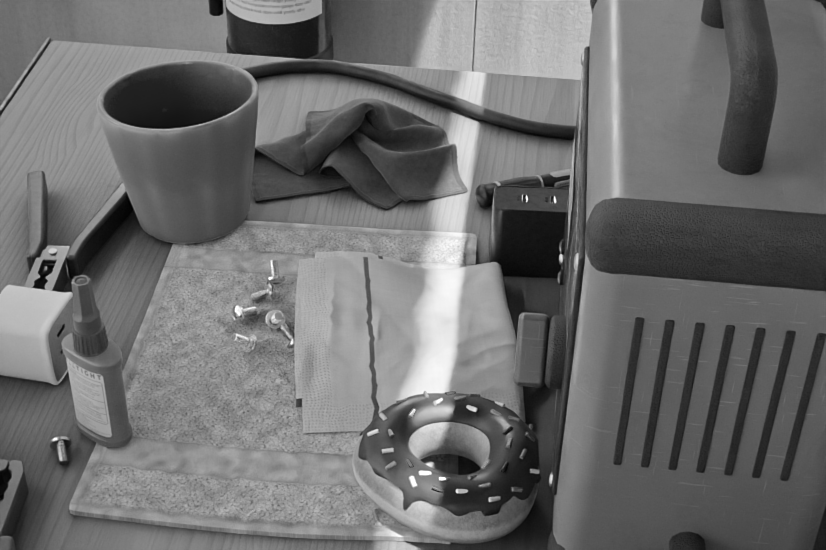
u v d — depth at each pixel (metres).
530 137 1.077
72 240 0.956
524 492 0.729
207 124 0.887
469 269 0.908
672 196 0.596
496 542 0.746
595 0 0.768
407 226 0.978
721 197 0.596
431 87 1.135
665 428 0.638
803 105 0.660
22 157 1.037
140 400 0.823
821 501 0.661
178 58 1.164
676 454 0.646
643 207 0.585
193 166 0.901
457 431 0.770
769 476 0.649
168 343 0.865
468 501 0.718
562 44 2.024
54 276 0.892
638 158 0.620
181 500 0.760
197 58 1.165
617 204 0.587
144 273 0.928
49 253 0.911
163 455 0.788
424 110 1.106
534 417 0.825
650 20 0.727
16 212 0.981
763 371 0.612
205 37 2.082
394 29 2.039
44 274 0.914
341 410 0.813
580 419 0.647
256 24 1.869
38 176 0.982
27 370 0.830
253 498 0.763
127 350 0.865
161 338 0.869
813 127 0.644
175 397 0.826
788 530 0.669
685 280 0.586
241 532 0.746
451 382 0.817
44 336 0.810
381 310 0.864
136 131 0.884
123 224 0.972
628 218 0.580
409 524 0.732
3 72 2.160
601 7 0.753
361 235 0.961
